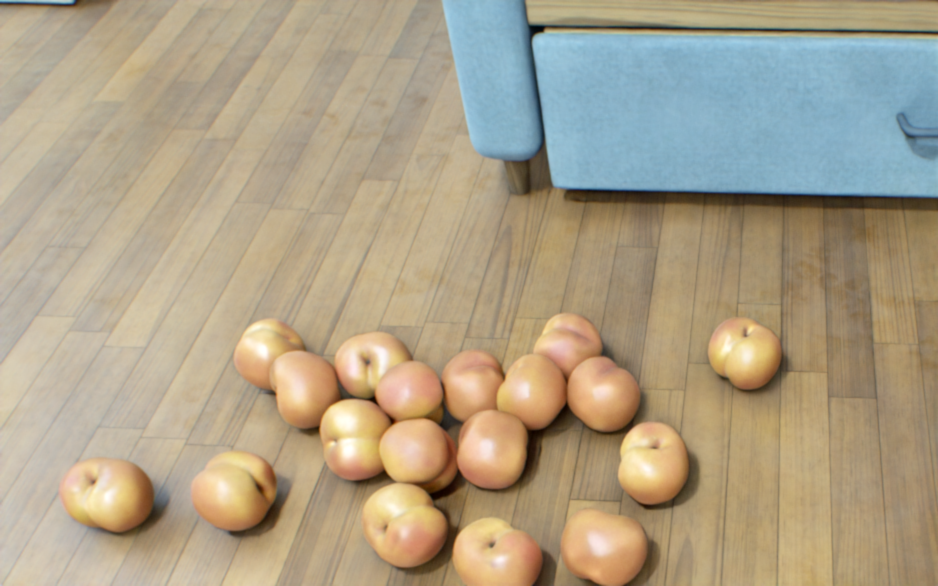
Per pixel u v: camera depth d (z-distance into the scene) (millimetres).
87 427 1233
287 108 1706
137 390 1274
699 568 1085
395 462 1089
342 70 1786
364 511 1059
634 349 1309
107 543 1119
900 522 1121
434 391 1159
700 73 1327
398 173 1576
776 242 1450
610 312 1357
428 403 1157
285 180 1569
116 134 1662
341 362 1202
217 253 1452
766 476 1167
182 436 1221
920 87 1322
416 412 1155
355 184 1559
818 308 1356
